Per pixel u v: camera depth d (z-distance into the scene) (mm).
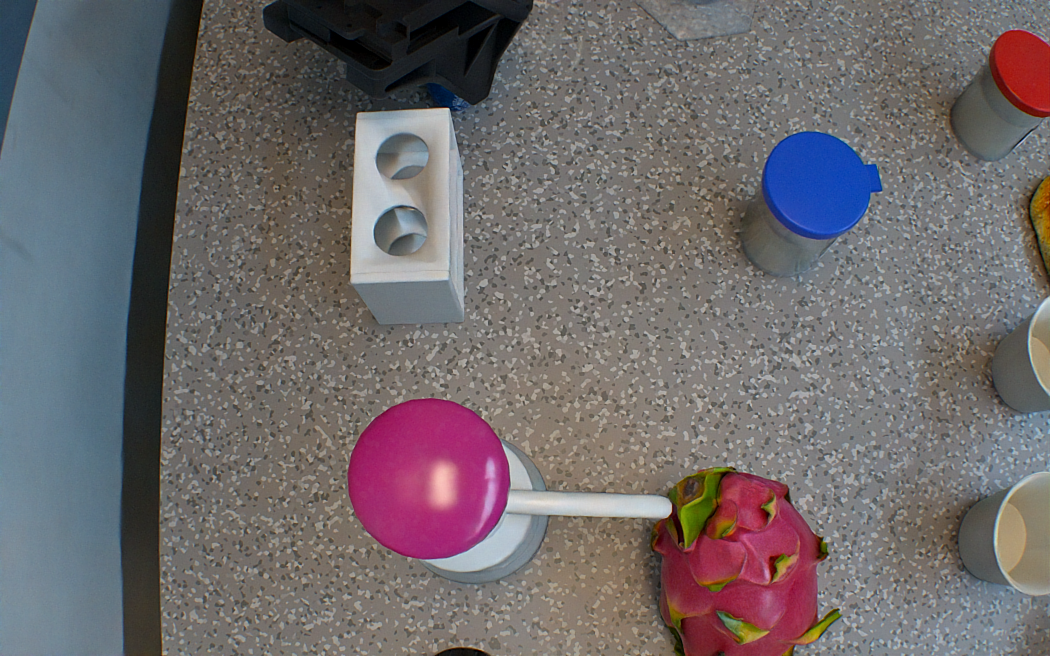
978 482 453
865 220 488
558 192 493
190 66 640
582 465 460
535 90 507
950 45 514
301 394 470
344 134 503
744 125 501
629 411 466
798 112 503
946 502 451
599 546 450
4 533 374
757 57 511
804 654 435
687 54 512
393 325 477
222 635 441
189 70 638
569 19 518
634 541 451
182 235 491
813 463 458
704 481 359
